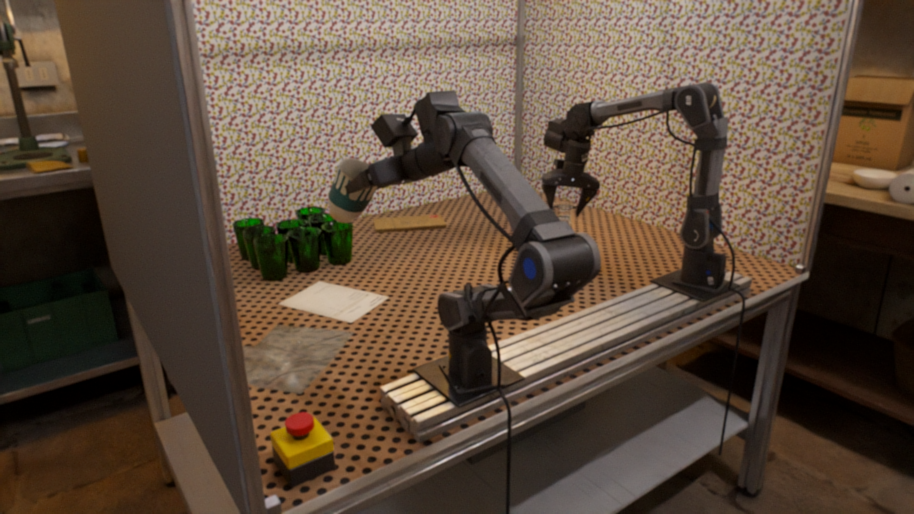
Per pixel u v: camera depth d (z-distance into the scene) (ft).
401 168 3.299
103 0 2.809
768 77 5.100
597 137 6.729
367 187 3.279
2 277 8.039
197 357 2.738
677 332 4.186
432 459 3.175
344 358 3.906
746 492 5.892
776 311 5.295
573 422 5.763
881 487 6.012
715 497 5.901
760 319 7.789
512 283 2.561
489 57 7.197
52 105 7.865
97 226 8.541
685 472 6.231
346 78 6.237
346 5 6.034
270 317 4.469
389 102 6.594
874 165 6.519
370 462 2.976
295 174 6.196
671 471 5.120
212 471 5.194
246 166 5.887
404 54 6.544
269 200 6.111
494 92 7.377
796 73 4.915
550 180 5.051
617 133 6.495
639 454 5.326
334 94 6.208
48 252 8.274
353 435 3.173
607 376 3.960
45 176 6.074
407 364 3.827
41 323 7.019
